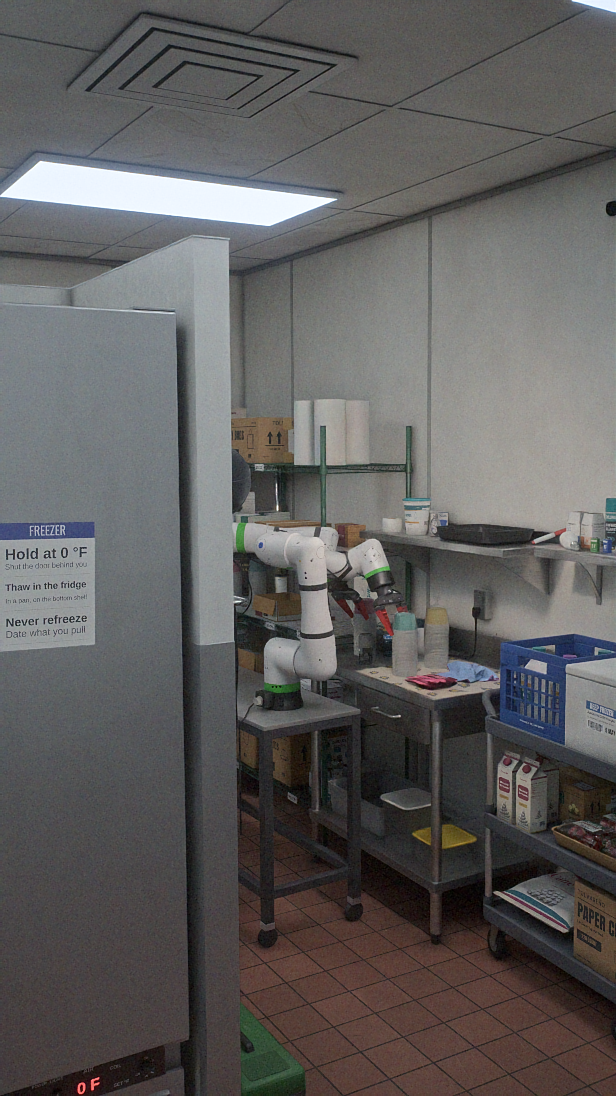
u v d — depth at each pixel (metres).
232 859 2.308
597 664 3.200
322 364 5.258
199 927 2.313
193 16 2.397
